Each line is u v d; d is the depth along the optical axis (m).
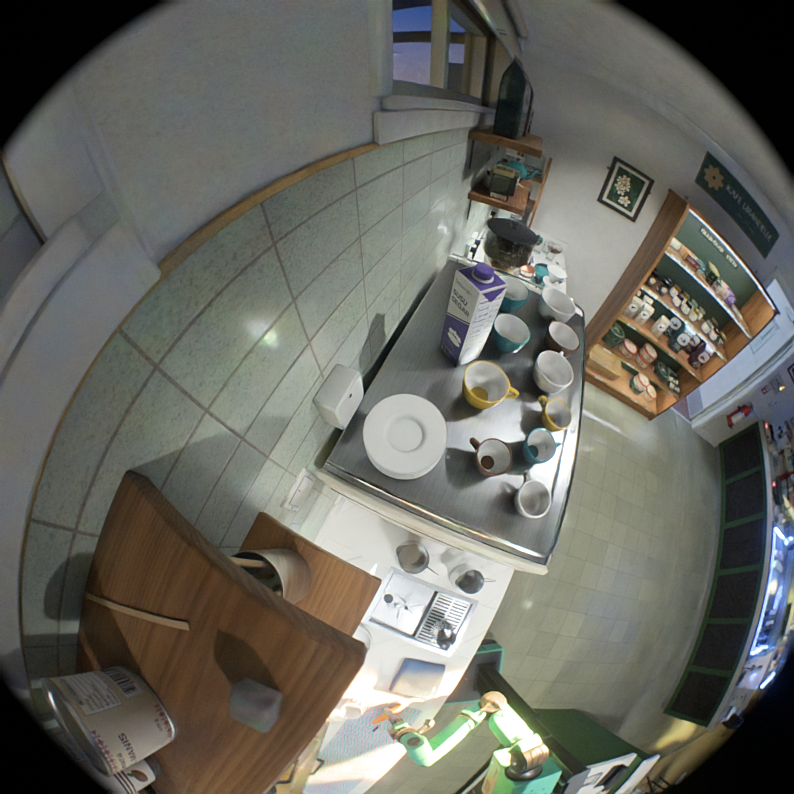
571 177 1.065
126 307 0.103
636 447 1.859
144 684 0.067
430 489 0.473
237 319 0.212
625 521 1.590
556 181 1.154
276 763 0.058
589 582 1.422
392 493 0.439
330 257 0.296
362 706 0.558
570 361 0.594
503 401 0.546
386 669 0.631
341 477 0.485
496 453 0.486
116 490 0.135
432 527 0.438
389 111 0.202
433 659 0.644
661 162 0.532
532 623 1.345
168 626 0.098
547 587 1.451
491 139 0.462
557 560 1.529
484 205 1.185
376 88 0.159
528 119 0.507
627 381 2.003
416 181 0.387
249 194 0.153
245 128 0.105
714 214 0.474
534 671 1.163
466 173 0.631
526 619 1.364
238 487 0.308
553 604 1.389
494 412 0.536
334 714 0.536
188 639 0.097
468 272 0.408
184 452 0.205
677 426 1.928
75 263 0.058
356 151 0.216
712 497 1.517
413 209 0.438
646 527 1.537
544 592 1.438
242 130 0.105
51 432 0.071
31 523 0.054
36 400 0.057
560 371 0.545
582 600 1.368
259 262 0.202
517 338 0.598
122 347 0.116
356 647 0.113
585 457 1.849
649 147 0.510
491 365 0.515
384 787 0.663
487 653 1.109
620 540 1.528
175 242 0.122
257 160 0.136
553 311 0.582
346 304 0.389
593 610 1.315
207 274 0.159
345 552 0.811
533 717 0.497
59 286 0.054
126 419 0.136
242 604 0.112
